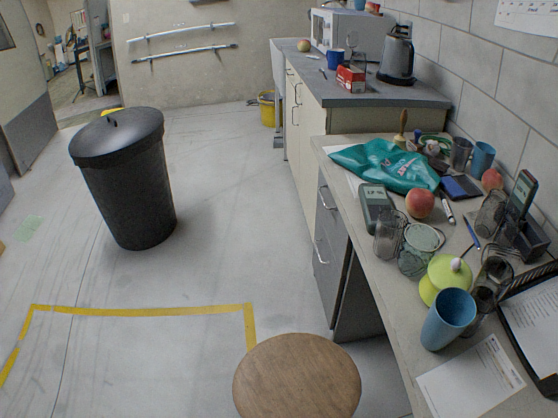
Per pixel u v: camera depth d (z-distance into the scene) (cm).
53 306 137.7
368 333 127.8
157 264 166.8
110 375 112.2
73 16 709.3
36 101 271.3
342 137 113.4
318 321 139.3
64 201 214.2
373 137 113.6
